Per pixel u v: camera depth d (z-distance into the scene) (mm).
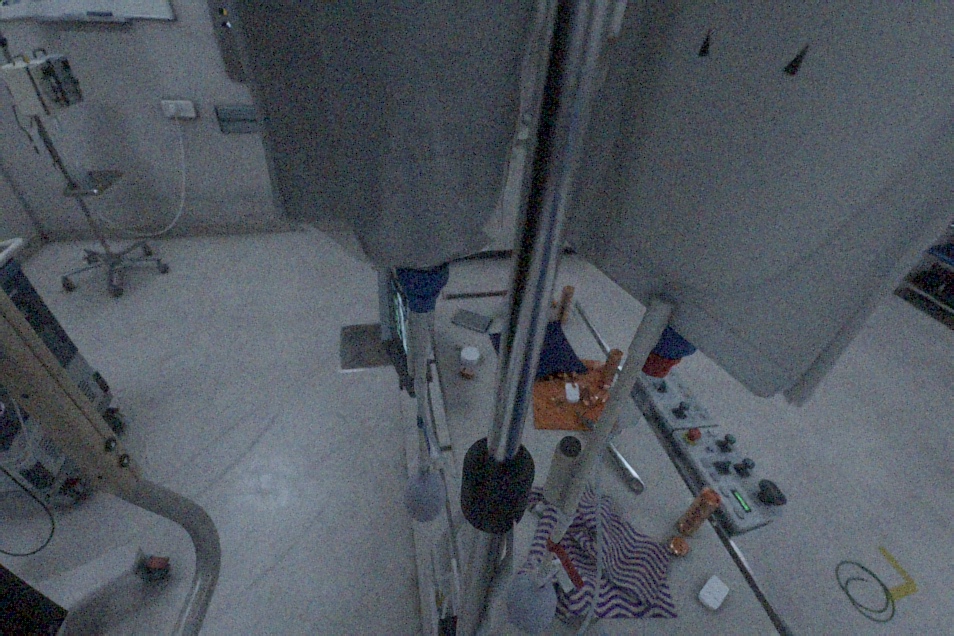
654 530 834
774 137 127
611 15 93
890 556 1621
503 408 173
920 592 1520
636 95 171
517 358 155
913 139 104
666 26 153
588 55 95
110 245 2909
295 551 1476
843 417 2180
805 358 136
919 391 2385
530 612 373
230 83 2550
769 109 127
